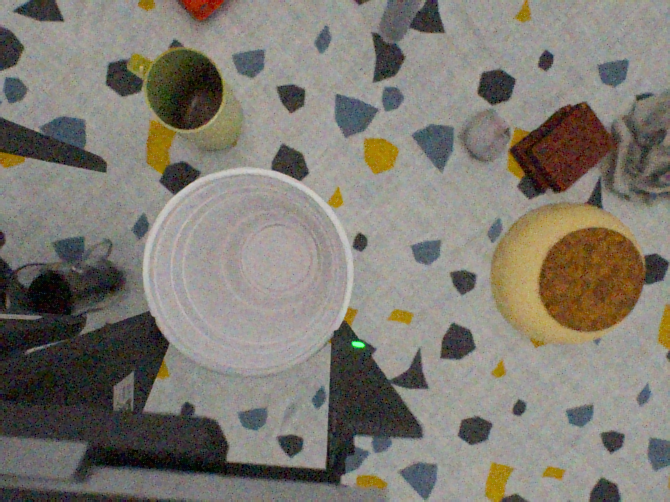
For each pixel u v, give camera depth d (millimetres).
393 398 96
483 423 521
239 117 426
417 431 82
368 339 500
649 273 504
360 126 468
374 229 483
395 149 473
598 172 485
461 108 470
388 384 104
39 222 467
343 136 468
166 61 360
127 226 472
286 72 457
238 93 458
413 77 463
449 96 467
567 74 469
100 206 467
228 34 449
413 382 510
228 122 393
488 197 484
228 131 410
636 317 511
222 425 507
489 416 520
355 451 519
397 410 89
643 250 500
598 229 431
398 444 520
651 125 457
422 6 454
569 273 437
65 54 445
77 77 449
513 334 507
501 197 485
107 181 464
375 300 495
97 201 467
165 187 468
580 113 441
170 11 444
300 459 517
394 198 480
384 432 81
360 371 112
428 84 465
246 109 460
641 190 472
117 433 74
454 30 458
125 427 75
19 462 70
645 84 474
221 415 505
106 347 122
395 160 474
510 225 489
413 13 383
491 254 493
